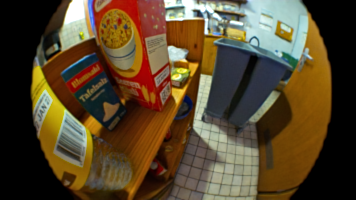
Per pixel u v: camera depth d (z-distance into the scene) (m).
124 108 0.181
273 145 0.473
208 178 0.549
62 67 0.097
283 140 0.380
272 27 0.966
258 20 1.040
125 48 0.107
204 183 0.518
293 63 0.879
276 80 0.383
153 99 0.166
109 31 0.093
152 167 0.250
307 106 0.227
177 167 0.644
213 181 0.522
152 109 0.196
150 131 0.158
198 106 1.211
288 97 0.450
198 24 0.323
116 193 0.062
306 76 0.251
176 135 0.484
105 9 0.068
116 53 0.119
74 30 0.456
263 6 0.794
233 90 0.621
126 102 0.219
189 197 0.429
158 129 0.162
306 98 0.246
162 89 0.173
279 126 0.486
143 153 0.125
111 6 0.065
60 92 0.101
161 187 0.212
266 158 0.479
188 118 0.574
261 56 0.361
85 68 0.084
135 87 0.161
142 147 0.133
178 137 0.474
